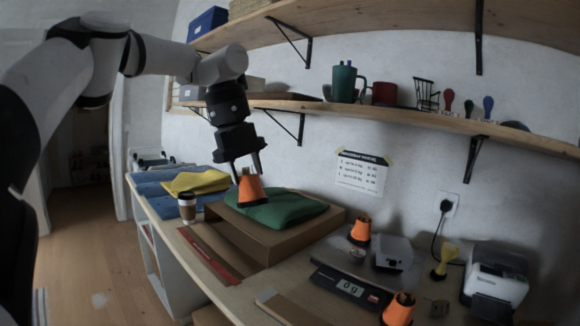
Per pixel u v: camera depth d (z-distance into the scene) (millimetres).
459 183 581
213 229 696
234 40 994
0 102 54
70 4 1063
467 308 359
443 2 395
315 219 715
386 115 449
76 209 1960
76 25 147
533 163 405
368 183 796
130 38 247
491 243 501
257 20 742
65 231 1488
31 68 86
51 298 724
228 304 396
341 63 594
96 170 2878
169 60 313
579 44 173
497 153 490
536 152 395
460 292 405
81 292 939
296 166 1018
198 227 691
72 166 2516
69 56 135
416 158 674
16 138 70
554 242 332
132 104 1964
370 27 686
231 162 472
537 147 258
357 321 374
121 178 1996
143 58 269
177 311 985
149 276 1246
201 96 1079
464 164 567
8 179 60
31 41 835
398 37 659
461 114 560
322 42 867
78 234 1540
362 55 760
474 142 535
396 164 723
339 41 815
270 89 1088
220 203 756
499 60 443
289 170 1048
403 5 480
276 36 916
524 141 260
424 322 348
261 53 1113
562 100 304
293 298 440
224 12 965
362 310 406
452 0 369
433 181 640
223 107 420
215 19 947
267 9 651
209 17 953
